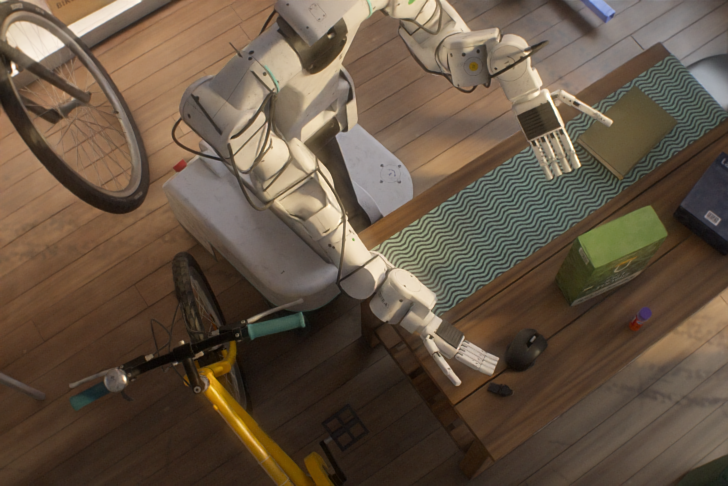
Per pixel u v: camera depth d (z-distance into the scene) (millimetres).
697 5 3285
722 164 2186
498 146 2276
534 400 2059
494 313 2129
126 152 3072
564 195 2230
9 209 3001
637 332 2113
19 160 3064
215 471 2712
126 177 2851
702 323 2869
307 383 2804
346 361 2828
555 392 2065
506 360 2075
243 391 2689
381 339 2646
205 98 1720
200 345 2075
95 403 2780
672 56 2366
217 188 2611
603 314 2128
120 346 2842
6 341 2845
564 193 2232
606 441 2742
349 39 1828
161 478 2703
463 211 2215
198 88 1730
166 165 3055
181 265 2450
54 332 2857
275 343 2847
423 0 1901
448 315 2127
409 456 2729
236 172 1753
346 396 2791
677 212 2181
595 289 2070
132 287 2909
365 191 2529
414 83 3162
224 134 1695
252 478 2705
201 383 2081
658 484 2696
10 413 2766
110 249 2953
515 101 1891
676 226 2204
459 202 2223
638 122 2265
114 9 3154
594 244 1909
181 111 1748
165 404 2780
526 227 2201
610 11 3168
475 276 2159
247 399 2686
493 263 2170
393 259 2173
